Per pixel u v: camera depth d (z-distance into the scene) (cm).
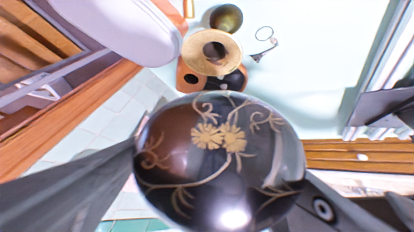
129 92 57.5
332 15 20.4
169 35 15.3
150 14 13.9
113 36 16.3
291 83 32.9
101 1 13.2
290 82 32.7
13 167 28.5
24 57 100.2
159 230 51.8
